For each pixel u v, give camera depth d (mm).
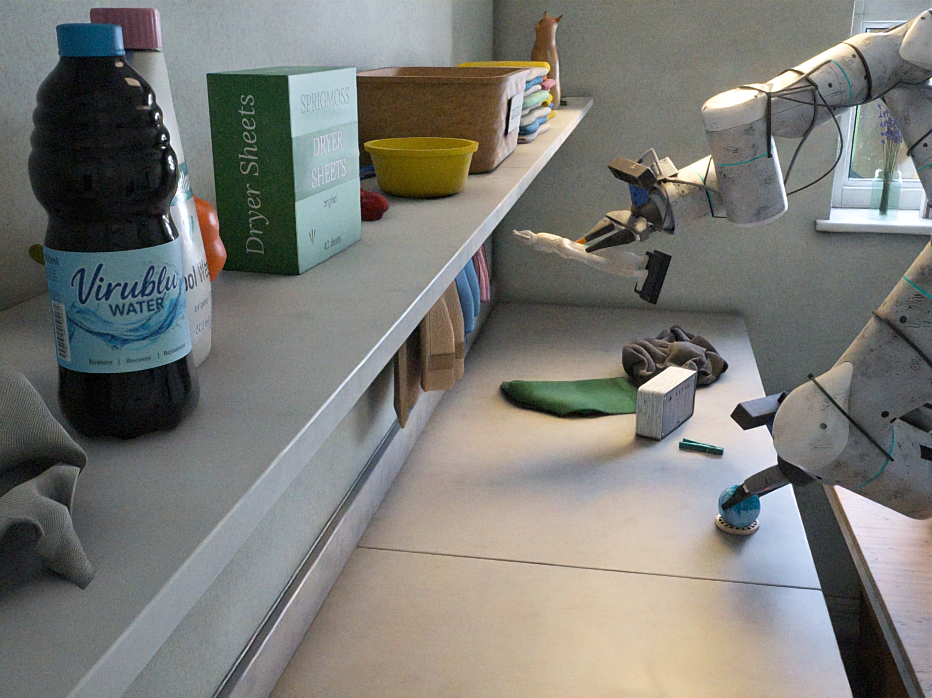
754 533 1413
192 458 401
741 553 1360
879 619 1417
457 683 1091
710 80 2334
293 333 562
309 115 687
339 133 742
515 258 2549
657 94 2364
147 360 408
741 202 1617
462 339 1551
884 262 2391
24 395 351
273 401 461
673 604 1240
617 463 1637
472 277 1703
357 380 508
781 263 2435
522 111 1440
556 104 1999
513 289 2575
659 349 2041
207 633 938
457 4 1934
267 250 691
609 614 1219
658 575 1309
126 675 288
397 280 678
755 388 1975
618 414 1842
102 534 341
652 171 1704
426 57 1698
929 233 2324
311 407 454
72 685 263
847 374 1091
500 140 1170
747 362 2126
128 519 351
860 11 2395
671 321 2418
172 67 807
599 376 2041
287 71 694
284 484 410
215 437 421
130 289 397
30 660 274
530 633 1181
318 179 710
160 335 410
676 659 1133
